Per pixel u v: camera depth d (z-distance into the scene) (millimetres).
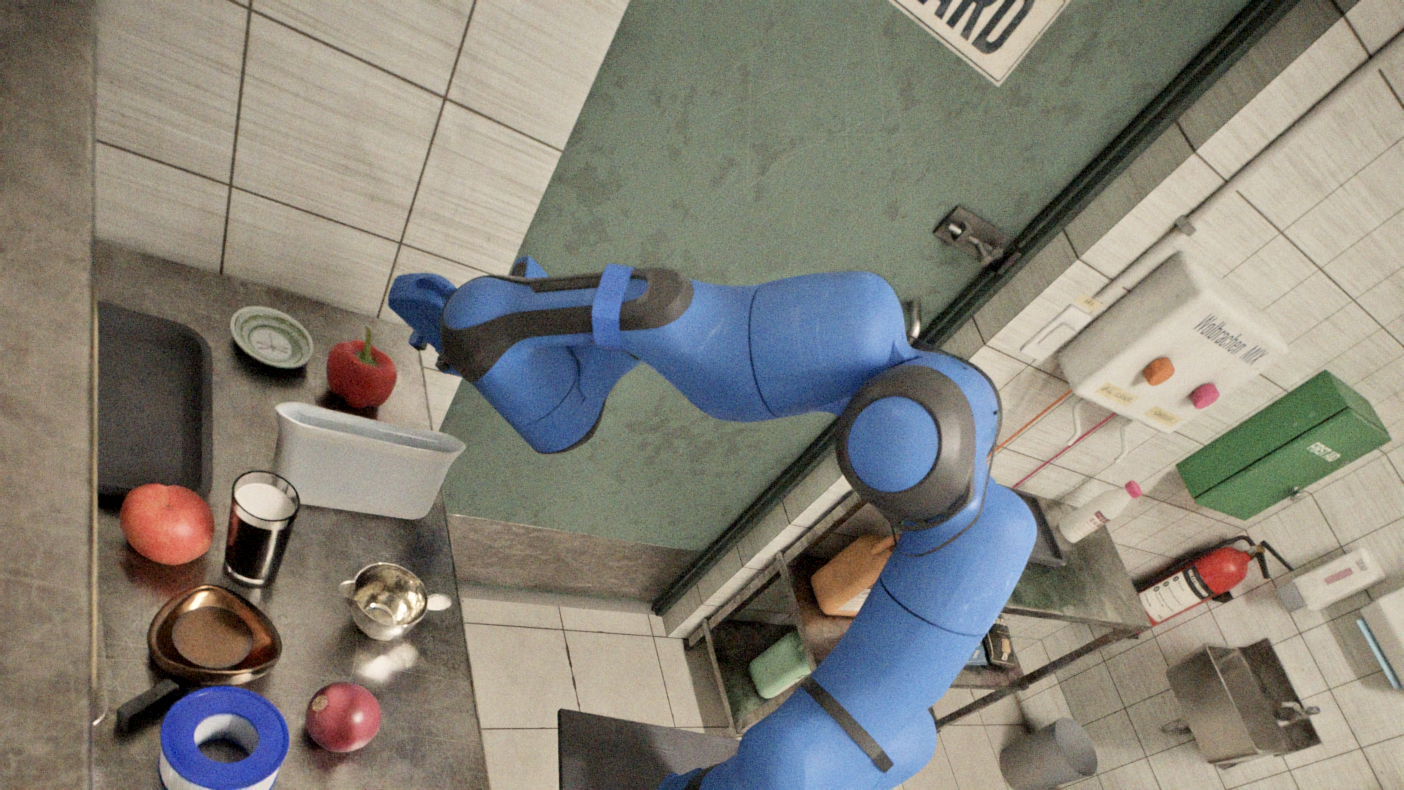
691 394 708
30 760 283
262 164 943
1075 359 1561
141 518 800
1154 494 2296
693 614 2332
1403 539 2366
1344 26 1096
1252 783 2687
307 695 889
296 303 1090
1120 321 1491
